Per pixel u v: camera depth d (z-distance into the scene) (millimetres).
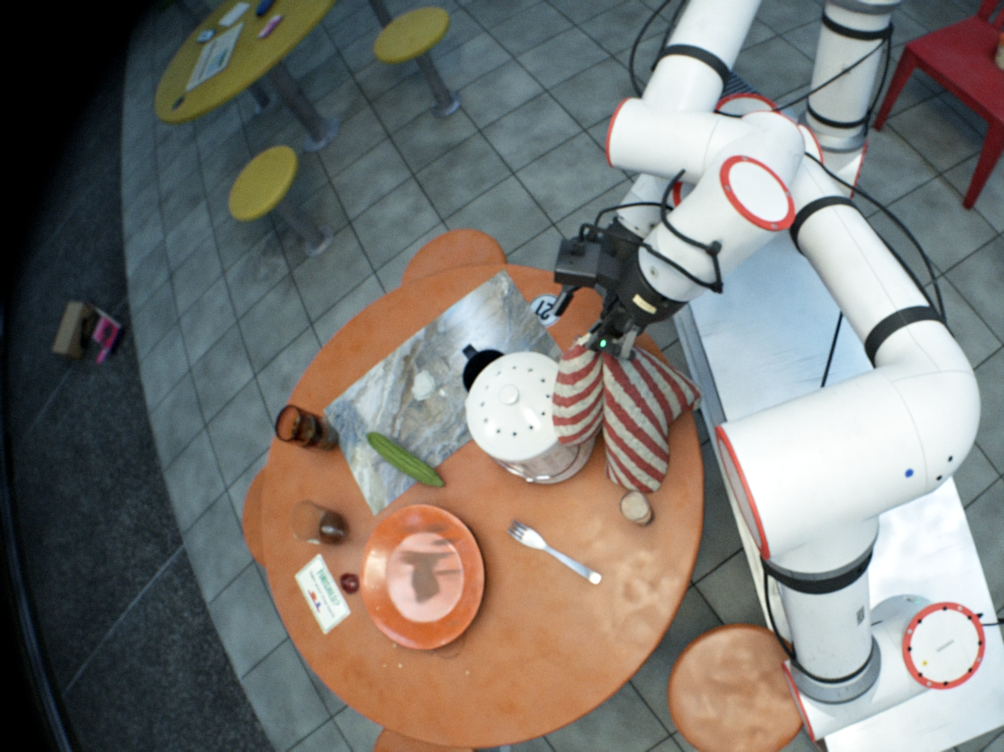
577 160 2118
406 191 2118
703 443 1894
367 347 1172
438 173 2129
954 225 2043
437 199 2102
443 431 1131
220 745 1692
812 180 671
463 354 1161
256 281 2065
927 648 803
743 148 565
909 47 1705
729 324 1127
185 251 2128
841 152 941
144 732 1686
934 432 502
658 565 1078
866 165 2097
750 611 1793
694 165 599
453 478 1113
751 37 2249
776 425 511
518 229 2060
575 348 784
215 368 1991
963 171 2094
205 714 1715
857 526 535
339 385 1157
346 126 2218
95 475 1914
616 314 688
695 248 560
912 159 2104
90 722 1678
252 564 1832
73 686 1709
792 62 2213
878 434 499
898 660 803
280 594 1070
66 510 1882
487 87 2222
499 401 916
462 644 1052
